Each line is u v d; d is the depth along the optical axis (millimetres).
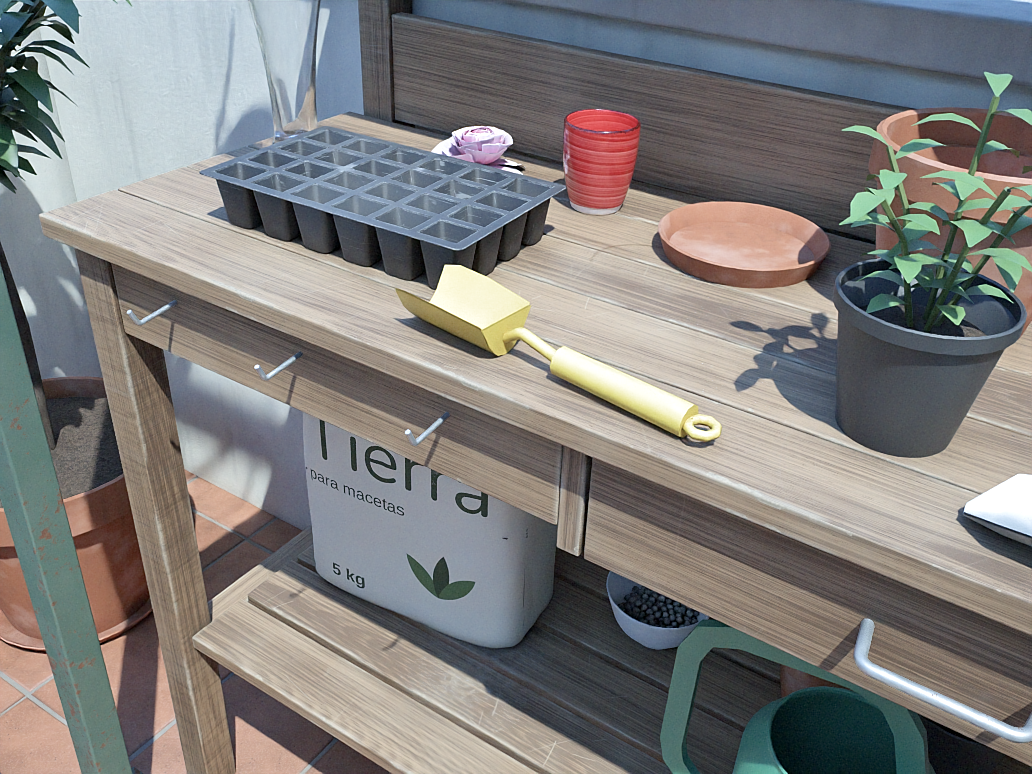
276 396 860
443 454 770
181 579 1131
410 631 1195
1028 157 789
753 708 1116
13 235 1661
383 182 875
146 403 1005
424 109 1155
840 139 904
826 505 589
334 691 1115
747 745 847
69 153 1666
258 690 1463
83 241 889
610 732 1092
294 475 1704
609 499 690
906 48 863
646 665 1163
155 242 869
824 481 609
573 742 1068
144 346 979
